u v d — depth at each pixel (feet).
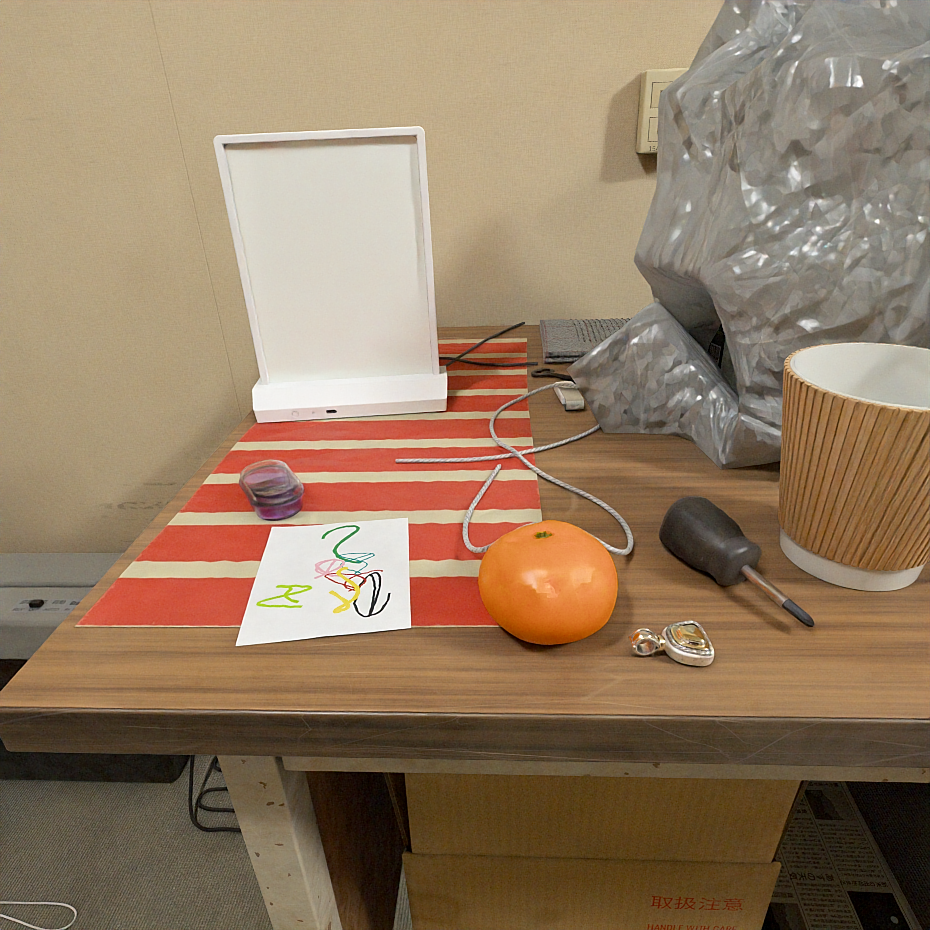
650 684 0.960
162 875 3.070
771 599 1.118
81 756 3.426
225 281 2.915
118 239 2.853
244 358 3.083
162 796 3.441
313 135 1.628
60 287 2.968
